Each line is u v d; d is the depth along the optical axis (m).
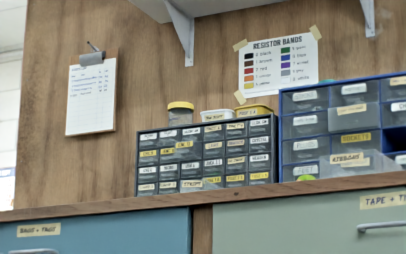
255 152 2.276
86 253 1.952
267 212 1.799
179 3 2.502
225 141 2.272
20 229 2.041
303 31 2.434
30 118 2.750
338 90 2.227
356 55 2.352
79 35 2.751
